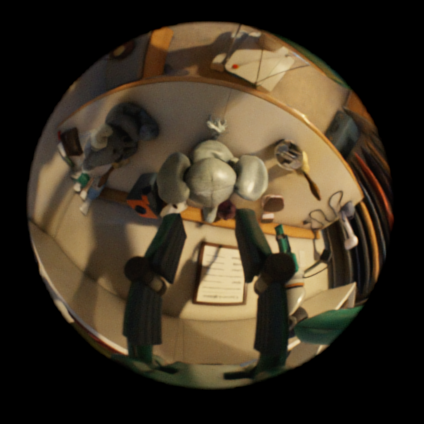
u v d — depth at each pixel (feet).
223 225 1.781
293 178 1.105
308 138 0.673
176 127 0.840
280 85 1.536
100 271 0.977
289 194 1.330
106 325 0.220
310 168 0.924
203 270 1.413
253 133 0.812
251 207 1.687
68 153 0.780
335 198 1.144
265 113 0.637
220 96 0.589
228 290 1.297
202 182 0.585
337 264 1.622
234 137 0.878
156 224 1.661
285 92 1.673
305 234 2.012
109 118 0.481
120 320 0.401
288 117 0.597
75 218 1.195
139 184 1.194
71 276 0.415
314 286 1.377
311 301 0.987
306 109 1.823
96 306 0.355
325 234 2.314
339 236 2.273
